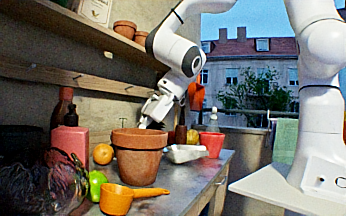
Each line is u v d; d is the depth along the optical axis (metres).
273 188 0.378
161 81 0.575
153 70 1.033
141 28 0.907
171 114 1.256
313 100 0.369
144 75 0.960
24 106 0.435
